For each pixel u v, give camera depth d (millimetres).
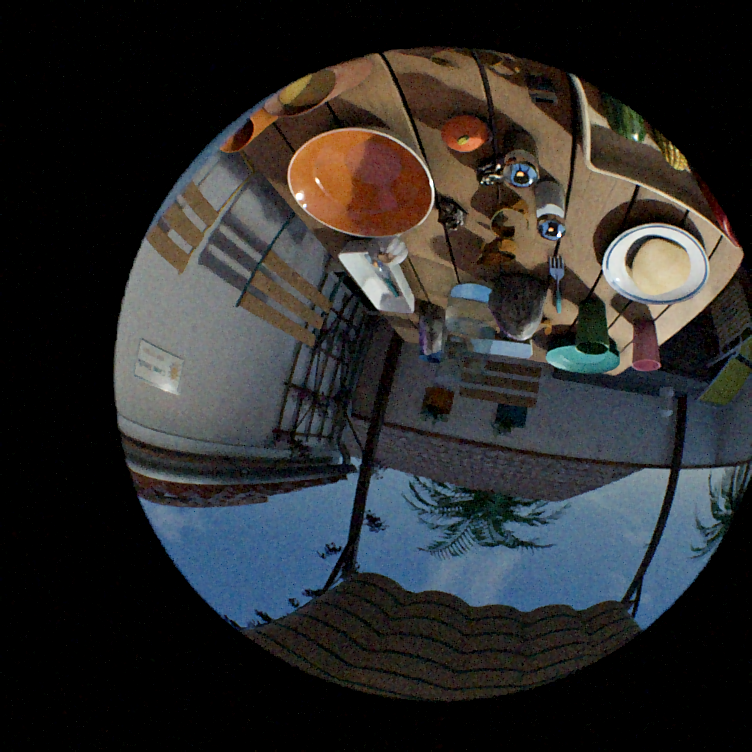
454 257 460
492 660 653
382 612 1082
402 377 2015
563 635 783
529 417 1768
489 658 677
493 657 683
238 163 574
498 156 219
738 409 1028
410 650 705
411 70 110
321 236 446
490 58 73
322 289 1494
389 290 627
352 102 157
